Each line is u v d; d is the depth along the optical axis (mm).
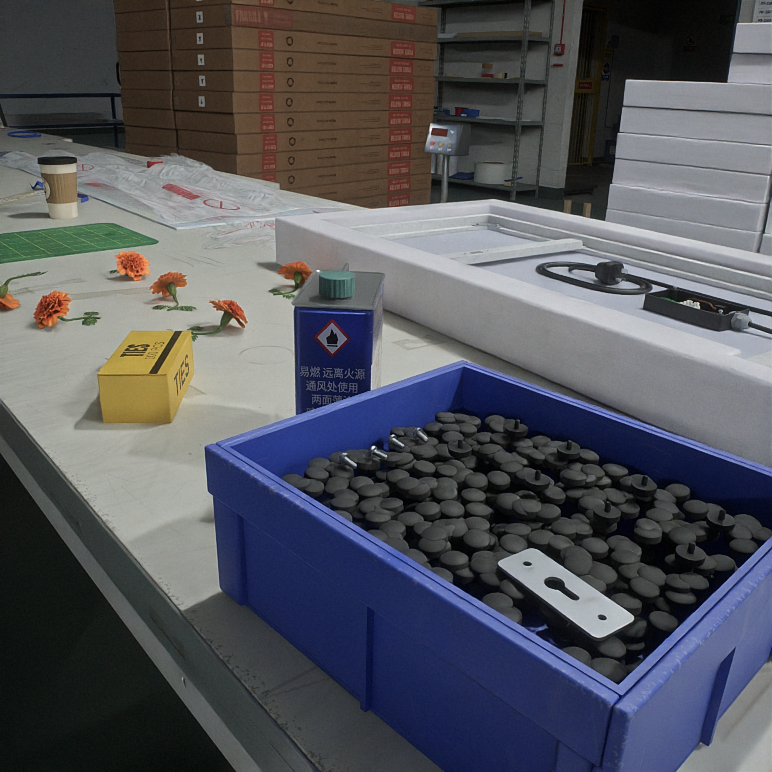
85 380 879
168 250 1546
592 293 1139
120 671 1424
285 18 4534
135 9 4785
